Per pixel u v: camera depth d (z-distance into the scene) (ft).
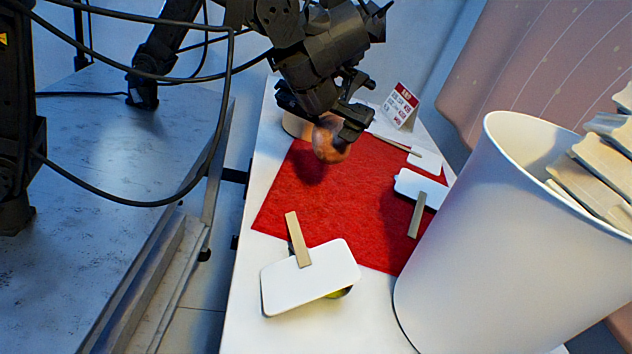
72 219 1.755
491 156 1.195
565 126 2.524
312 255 1.675
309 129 2.759
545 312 1.189
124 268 1.634
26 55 1.146
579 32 2.589
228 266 4.684
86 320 1.406
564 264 1.072
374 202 2.442
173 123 2.715
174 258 3.665
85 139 2.254
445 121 4.546
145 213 1.930
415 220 2.361
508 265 1.178
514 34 3.303
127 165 2.185
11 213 1.542
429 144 3.651
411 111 3.588
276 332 1.468
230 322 1.440
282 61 1.405
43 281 1.474
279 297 1.500
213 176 3.807
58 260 1.566
